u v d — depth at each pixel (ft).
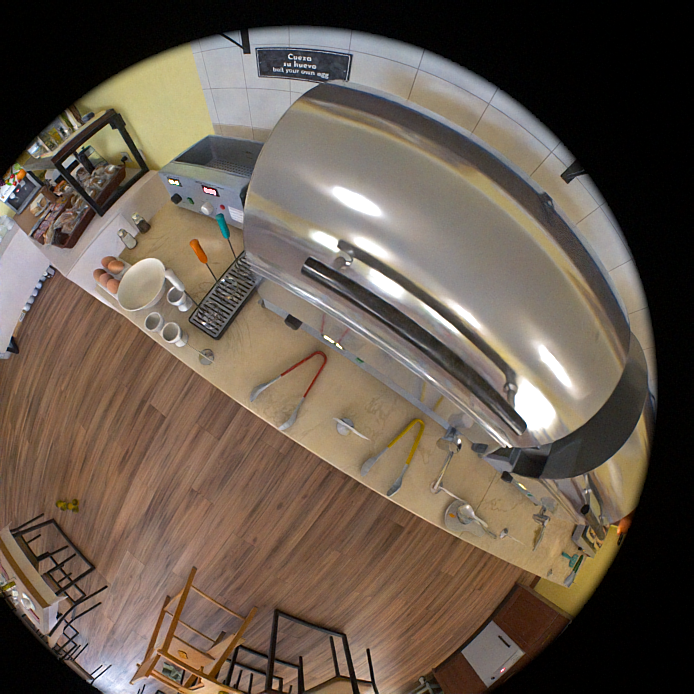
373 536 4.363
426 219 0.555
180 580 4.216
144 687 3.216
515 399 0.741
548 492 0.966
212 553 4.319
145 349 4.779
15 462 4.427
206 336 1.827
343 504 4.447
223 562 4.297
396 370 1.180
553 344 0.529
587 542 1.330
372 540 4.353
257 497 4.466
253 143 1.457
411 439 1.741
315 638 4.024
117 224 2.700
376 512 4.421
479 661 2.589
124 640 3.793
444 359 0.652
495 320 0.618
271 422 1.759
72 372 4.738
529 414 0.732
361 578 4.246
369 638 3.994
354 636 4.018
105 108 1.169
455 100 0.531
